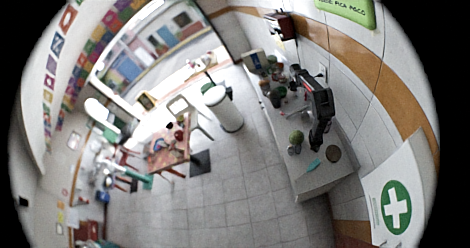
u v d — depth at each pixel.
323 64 0.527
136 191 2.848
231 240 1.548
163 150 1.674
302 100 0.903
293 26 0.557
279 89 1.007
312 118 0.814
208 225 1.775
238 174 1.917
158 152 1.712
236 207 1.726
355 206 0.567
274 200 1.550
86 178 3.087
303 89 0.935
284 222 1.378
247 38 2.474
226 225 1.671
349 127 0.530
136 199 2.748
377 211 0.227
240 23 2.079
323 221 1.157
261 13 0.844
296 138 0.725
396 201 0.131
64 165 2.313
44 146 1.406
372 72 0.209
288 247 1.214
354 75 0.324
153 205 2.409
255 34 1.610
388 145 0.239
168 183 2.453
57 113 1.757
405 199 0.091
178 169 2.478
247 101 2.417
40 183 1.166
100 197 3.200
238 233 1.556
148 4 1.272
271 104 1.017
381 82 0.186
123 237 2.481
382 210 0.197
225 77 3.082
